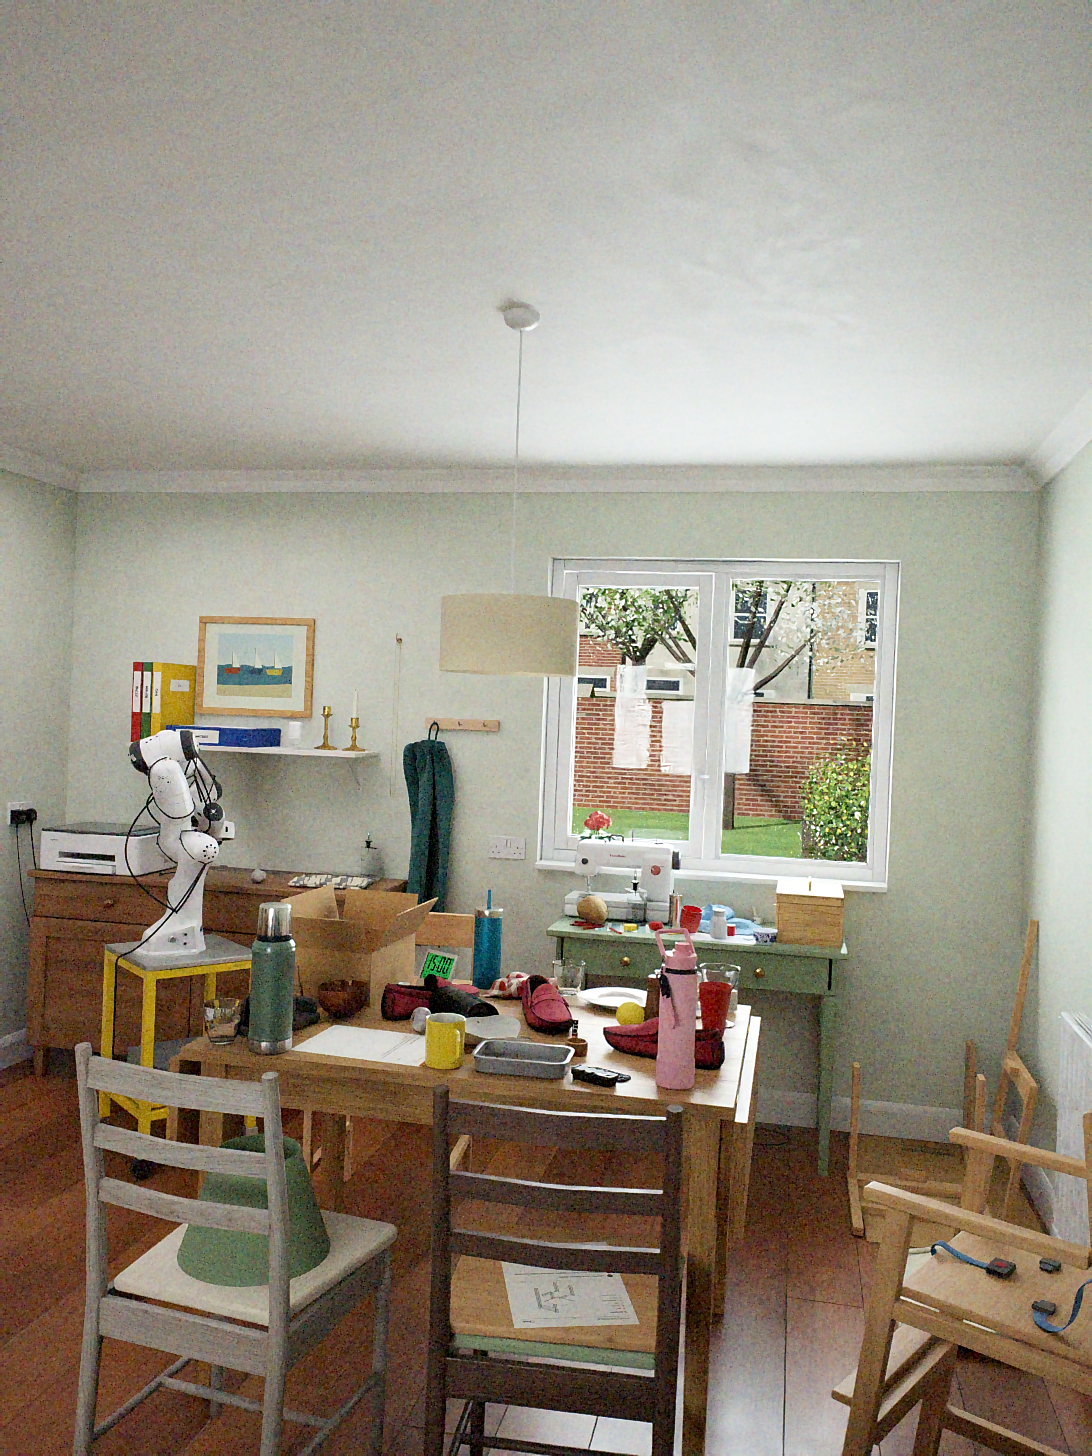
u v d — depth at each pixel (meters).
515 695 4.498
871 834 4.303
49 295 2.695
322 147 1.923
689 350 2.908
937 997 4.173
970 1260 2.005
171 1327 1.998
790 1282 3.078
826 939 3.854
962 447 3.807
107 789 4.867
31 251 2.431
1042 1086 3.674
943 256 2.269
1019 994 3.820
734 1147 2.197
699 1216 2.251
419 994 2.742
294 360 3.127
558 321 2.731
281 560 4.701
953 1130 2.203
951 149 1.849
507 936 4.506
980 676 4.140
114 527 4.858
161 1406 2.440
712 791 4.414
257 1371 1.941
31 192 2.144
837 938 3.847
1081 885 3.280
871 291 2.466
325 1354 2.654
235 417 3.786
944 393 3.199
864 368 3.001
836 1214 3.513
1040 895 3.814
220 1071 2.463
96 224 2.277
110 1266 3.024
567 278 2.458
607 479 4.382
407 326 2.810
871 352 2.870
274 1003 2.407
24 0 1.552
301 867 4.686
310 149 1.932
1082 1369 1.718
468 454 4.198
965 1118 4.037
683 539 4.360
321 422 3.807
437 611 4.563
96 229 2.302
